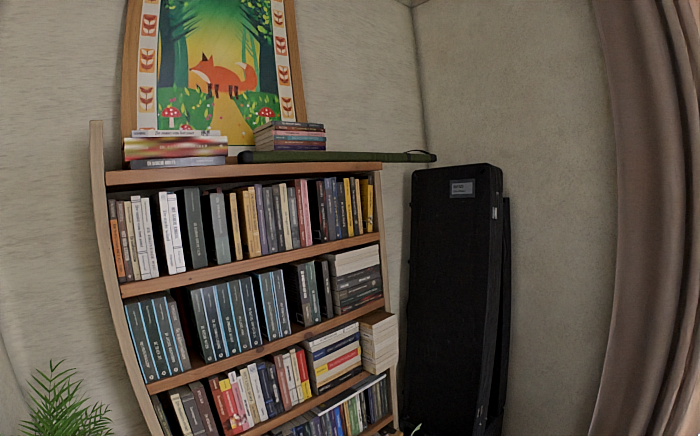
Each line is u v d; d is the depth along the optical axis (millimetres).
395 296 1502
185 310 706
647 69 816
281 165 785
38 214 566
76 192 641
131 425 686
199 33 819
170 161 601
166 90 750
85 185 658
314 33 1175
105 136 691
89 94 650
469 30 1417
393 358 1000
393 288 1492
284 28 1036
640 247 977
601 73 1039
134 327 537
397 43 1536
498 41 1326
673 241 806
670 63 765
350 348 938
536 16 1179
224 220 689
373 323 948
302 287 838
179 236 617
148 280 560
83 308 641
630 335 1007
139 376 528
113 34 675
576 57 1098
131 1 662
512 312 1435
